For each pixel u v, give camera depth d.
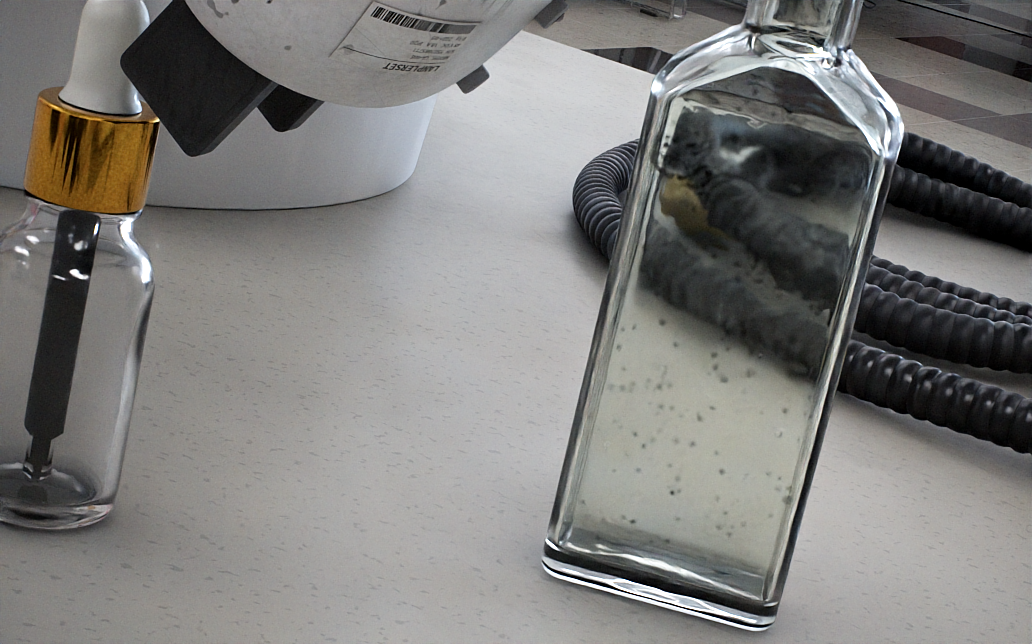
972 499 0.544
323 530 0.446
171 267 0.578
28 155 0.407
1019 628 0.475
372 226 0.652
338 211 0.659
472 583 0.438
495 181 0.731
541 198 0.723
